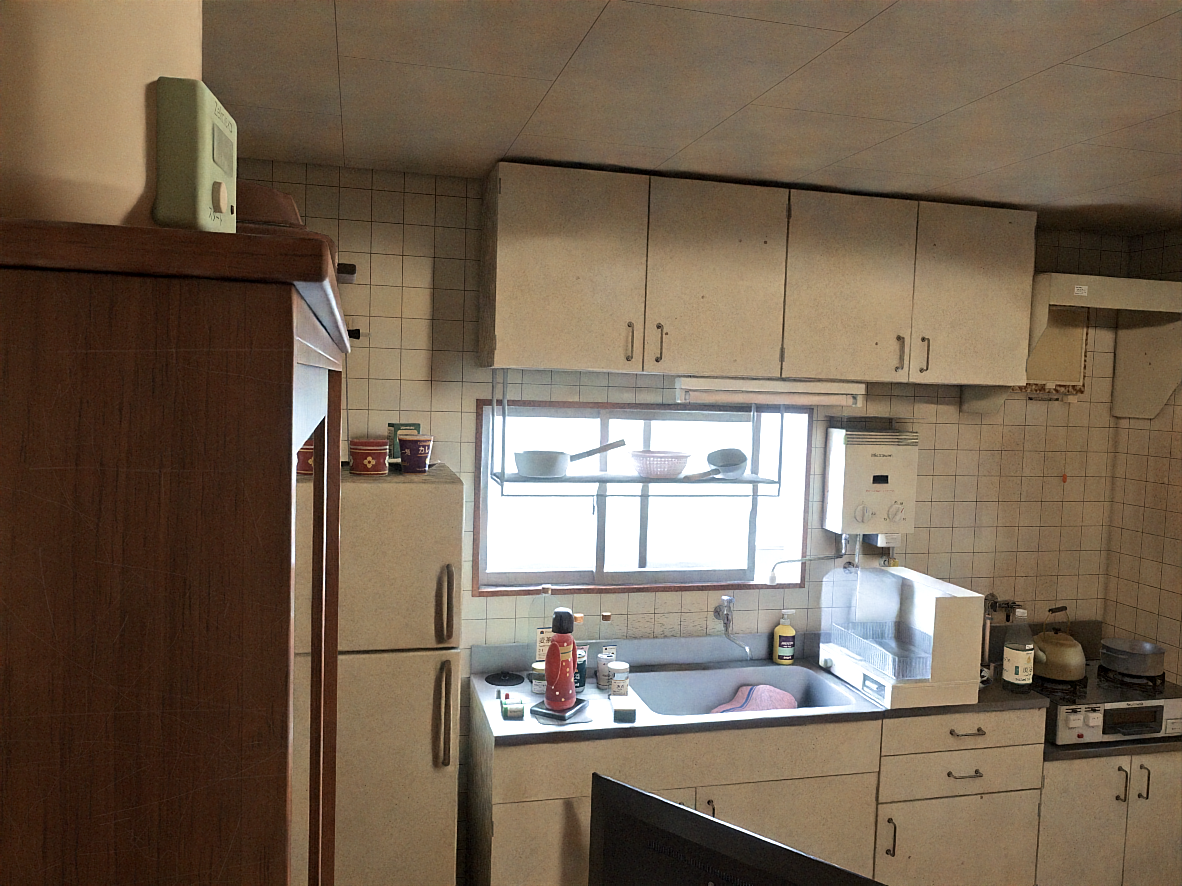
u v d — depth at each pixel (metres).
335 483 1.499
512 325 2.699
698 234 2.823
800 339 2.935
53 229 0.318
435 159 2.755
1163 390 3.459
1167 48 1.696
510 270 2.686
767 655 3.363
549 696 2.717
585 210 2.729
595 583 3.227
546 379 3.104
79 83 0.395
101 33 0.400
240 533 0.349
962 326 3.081
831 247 2.939
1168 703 3.178
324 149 2.677
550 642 2.999
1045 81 1.895
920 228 3.015
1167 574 3.466
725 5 1.570
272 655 0.355
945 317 3.062
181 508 0.343
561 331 2.737
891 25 1.632
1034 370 3.529
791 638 3.295
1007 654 3.077
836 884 2.063
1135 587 3.606
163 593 0.343
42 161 0.388
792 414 3.468
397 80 2.028
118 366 0.334
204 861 0.354
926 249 3.026
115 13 0.405
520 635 3.146
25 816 0.337
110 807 0.344
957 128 2.252
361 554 2.327
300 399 0.490
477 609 3.101
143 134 0.420
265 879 0.360
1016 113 2.117
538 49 1.809
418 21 1.687
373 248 2.932
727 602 3.236
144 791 0.347
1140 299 3.166
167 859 0.351
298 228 0.864
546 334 2.727
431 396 3.011
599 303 2.760
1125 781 3.112
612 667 2.846
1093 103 2.026
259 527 0.350
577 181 2.717
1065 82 1.897
